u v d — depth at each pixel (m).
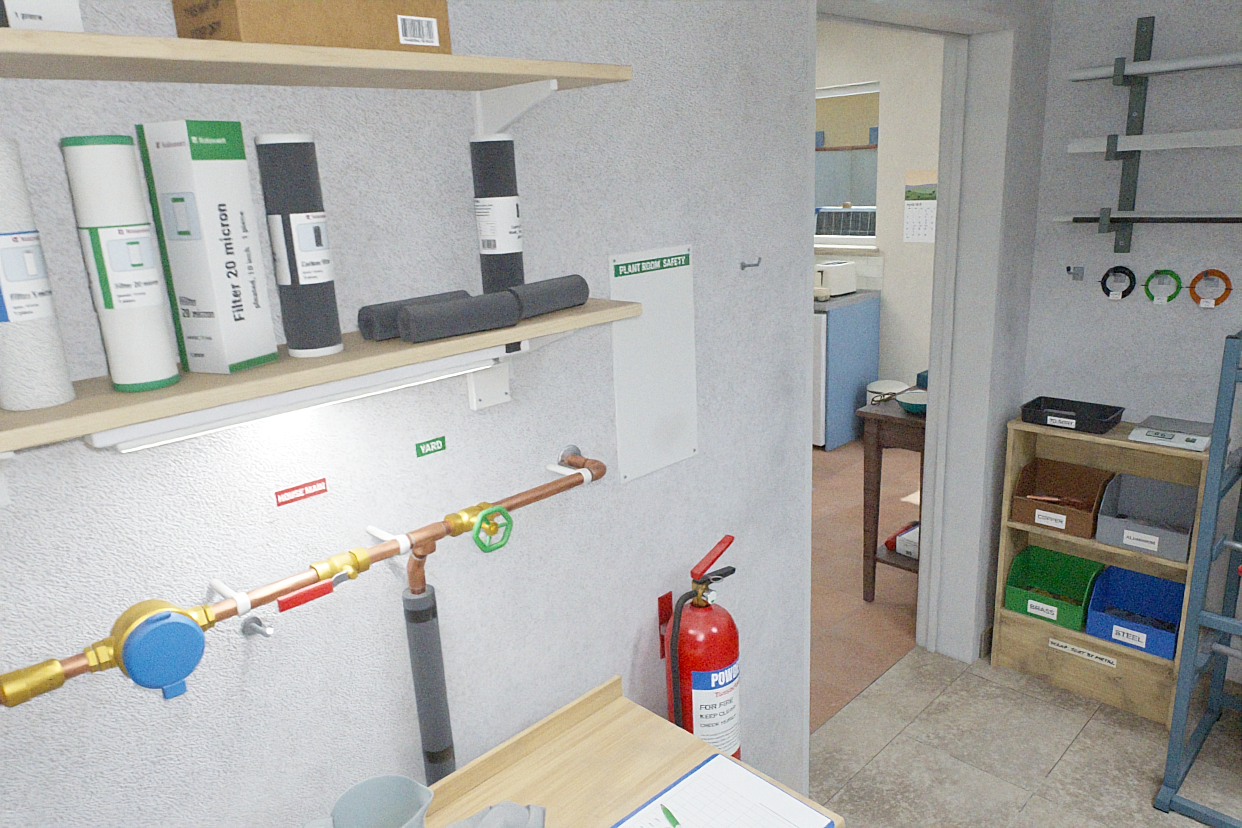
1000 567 2.889
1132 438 2.518
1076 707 2.748
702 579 1.660
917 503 4.416
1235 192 2.400
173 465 1.045
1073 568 2.910
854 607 3.430
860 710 2.790
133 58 0.781
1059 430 2.656
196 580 1.087
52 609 0.978
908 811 2.351
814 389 5.183
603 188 1.461
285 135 0.940
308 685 1.220
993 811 2.335
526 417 1.422
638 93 1.482
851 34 5.188
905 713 2.763
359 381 1.019
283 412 0.964
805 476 2.053
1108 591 2.845
